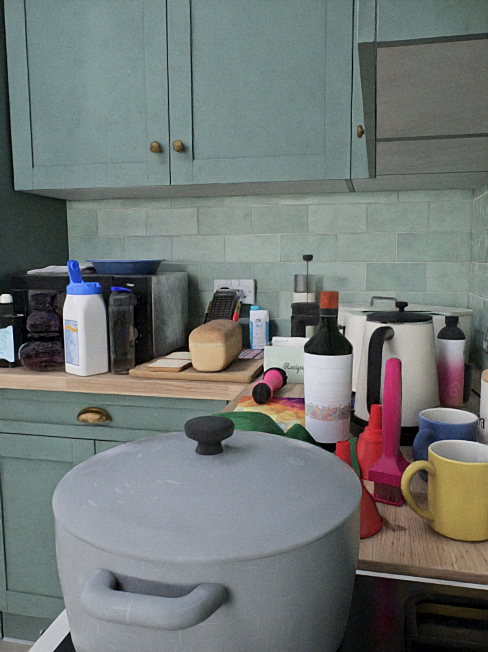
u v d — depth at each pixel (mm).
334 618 391
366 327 1012
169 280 1801
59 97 1735
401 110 819
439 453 695
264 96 1595
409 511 714
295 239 1943
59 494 420
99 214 2095
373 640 489
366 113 840
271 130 1603
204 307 2048
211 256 2018
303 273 1951
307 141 1584
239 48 1594
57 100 1738
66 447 1587
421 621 514
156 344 1706
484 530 634
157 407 1517
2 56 1741
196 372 1473
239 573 339
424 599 527
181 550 340
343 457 673
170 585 338
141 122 1686
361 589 563
